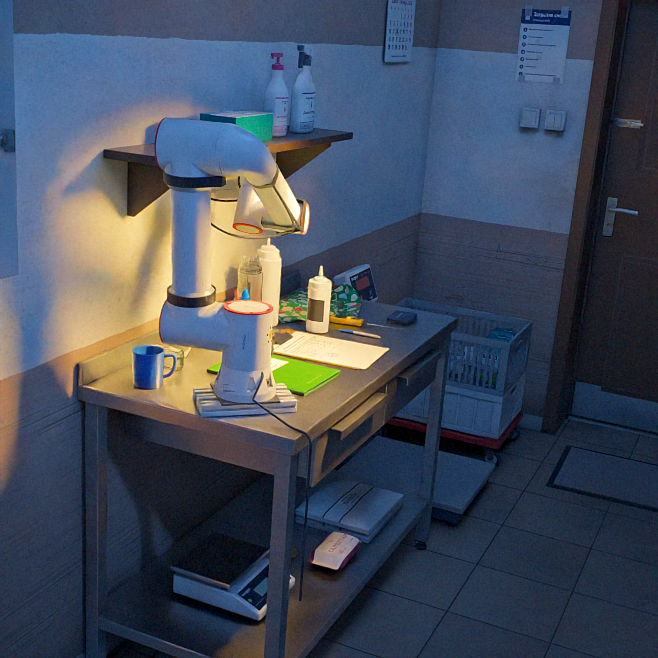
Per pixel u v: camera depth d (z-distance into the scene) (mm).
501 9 4223
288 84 3158
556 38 4155
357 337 2960
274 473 2258
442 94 4420
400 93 4073
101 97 2315
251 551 2791
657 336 4526
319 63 3334
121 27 2335
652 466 4280
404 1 3907
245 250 3099
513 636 3001
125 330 2580
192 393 2425
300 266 3493
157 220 2621
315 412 2362
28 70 2079
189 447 2507
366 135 3824
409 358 2855
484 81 4327
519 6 4189
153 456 2823
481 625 3045
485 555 3459
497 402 4058
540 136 4281
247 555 2769
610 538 3643
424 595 3185
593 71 4112
